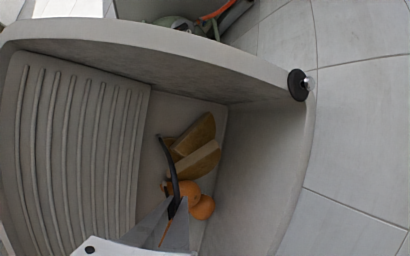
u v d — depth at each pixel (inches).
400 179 3.09
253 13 17.47
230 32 23.86
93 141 9.90
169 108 16.74
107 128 10.83
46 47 5.40
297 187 8.73
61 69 7.44
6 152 4.99
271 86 7.97
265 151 11.64
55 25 4.46
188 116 17.37
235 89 10.32
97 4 32.13
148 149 16.40
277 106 10.99
